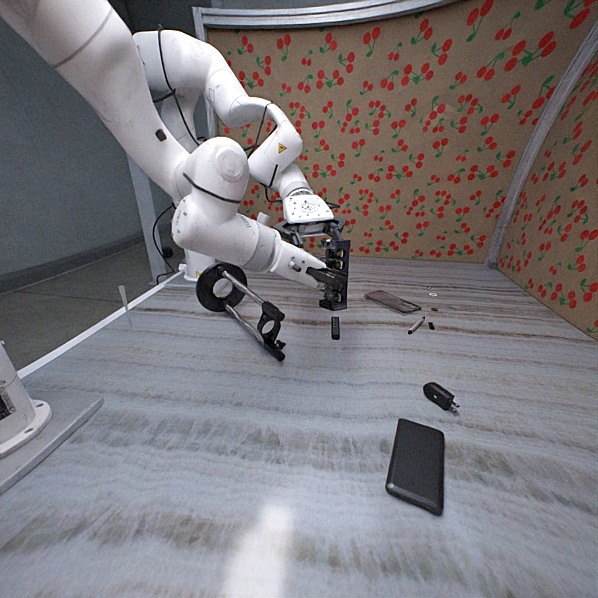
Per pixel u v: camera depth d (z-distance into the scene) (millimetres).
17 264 3260
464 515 418
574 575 390
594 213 877
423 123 1185
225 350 736
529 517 426
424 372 677
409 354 737
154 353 722
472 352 751
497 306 982
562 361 730
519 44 1084
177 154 483
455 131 1181
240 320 827
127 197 4577
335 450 495
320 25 1117
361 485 446
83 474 459
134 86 391
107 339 773
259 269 500
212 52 751
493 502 436
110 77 355
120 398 592
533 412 584
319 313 917
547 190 1061
